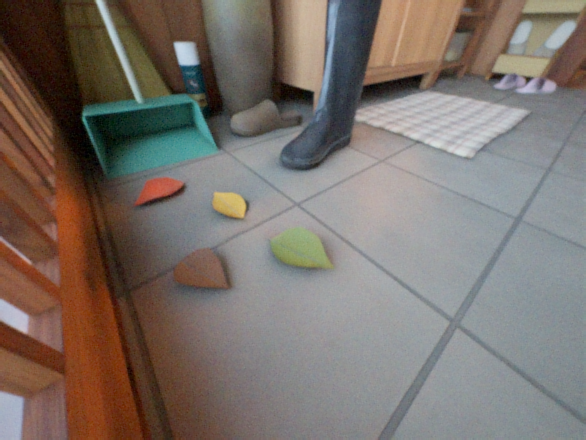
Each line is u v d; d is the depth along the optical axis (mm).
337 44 483
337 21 461
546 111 988
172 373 230
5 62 390
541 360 245
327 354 246
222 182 504
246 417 205
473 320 277
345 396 218
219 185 494
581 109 1024
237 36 648
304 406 212
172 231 384
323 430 200
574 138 749
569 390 225
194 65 716
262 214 423
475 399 219
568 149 679
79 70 608
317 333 262
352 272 328
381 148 659
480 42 1616
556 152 661
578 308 292
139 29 669
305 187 495
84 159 573
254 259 342
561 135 768
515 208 452
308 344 253
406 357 245
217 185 494
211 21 643
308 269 330
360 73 531
